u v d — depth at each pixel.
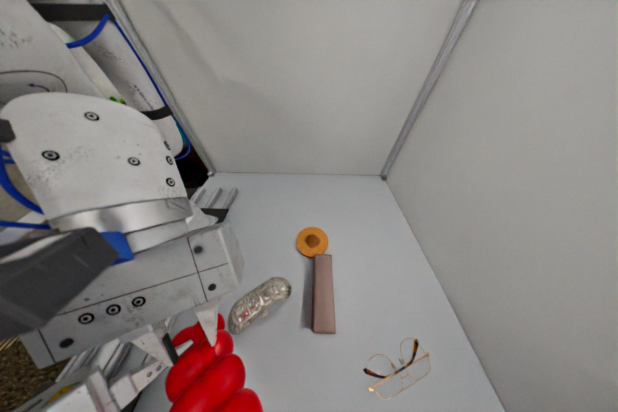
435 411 0.241
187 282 0.119
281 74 0.400
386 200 0.570
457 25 0.320
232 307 0.315
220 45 0.356
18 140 0.077
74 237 0.065
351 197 0.575
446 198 0.362
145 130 0.111
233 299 0.339
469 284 0.306
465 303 0.313
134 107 0.240
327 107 0.462
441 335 0.307
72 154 0.085
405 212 0.516
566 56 0.190
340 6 0.312
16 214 1.273
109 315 0.103
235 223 0.479
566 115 0.191
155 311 0.113
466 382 0.263
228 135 0.530
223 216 0.464
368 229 0.479
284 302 0.339
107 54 0.189
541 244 0.211
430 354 0.287
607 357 0.159
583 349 0.174
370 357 0.283
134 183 0.102
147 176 0.109
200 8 0.313
